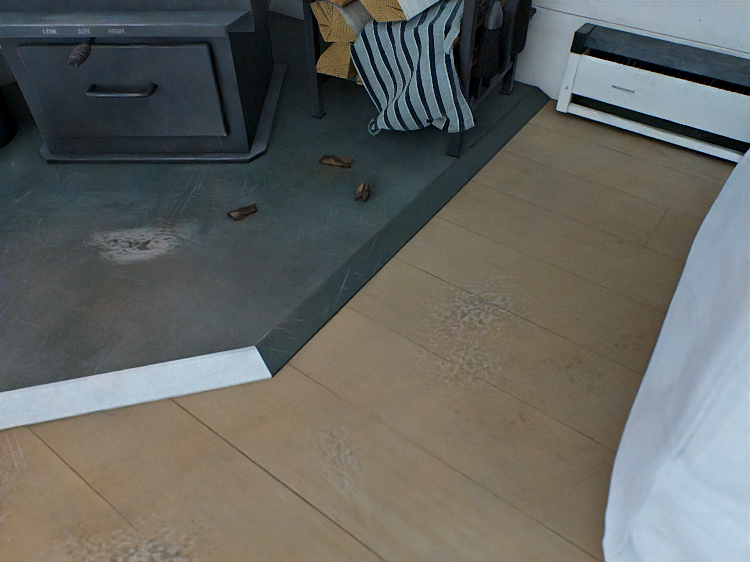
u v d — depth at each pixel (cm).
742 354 34.1
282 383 80.2
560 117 133.3
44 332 84.3
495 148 122.4
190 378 79.4
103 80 104.1
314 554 63.7
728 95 110.7
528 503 67.7
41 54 100.8
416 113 108.7
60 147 115.9
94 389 77.7
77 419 76.3
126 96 101.9
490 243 101.4
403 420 75.9
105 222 102.7
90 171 114.4
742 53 111.1
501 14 100.6
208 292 90.0
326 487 69.3
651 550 49.1
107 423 75.8
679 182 114.4
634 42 118.1
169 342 82.8
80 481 70.0
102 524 66.2
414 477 70.1
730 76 109.3
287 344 83.8
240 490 69.1
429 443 73.4
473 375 81.0
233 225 101.9
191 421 76.0
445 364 82.4
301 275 92.6
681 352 53.8
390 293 92.7
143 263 94.9
